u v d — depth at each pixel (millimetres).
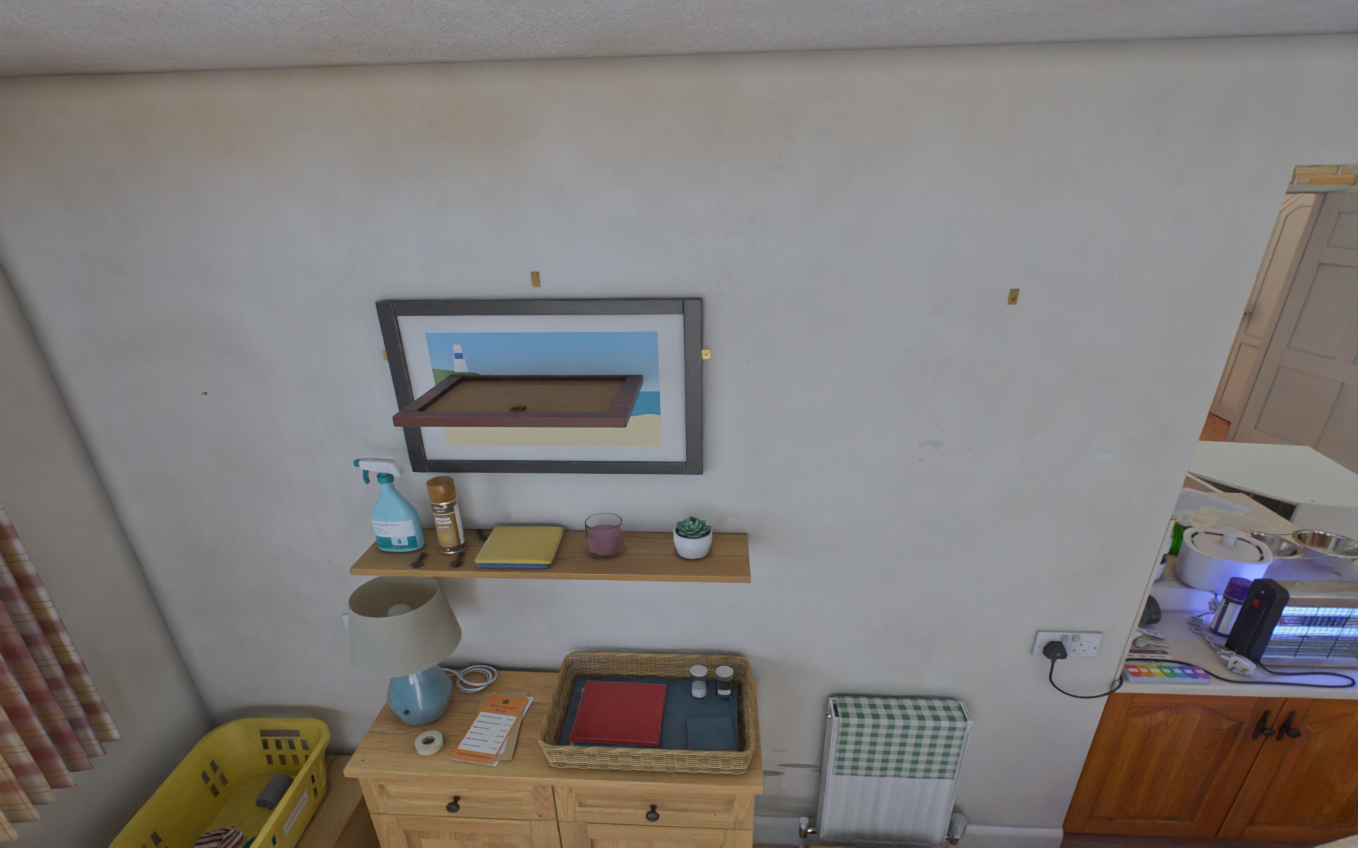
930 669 1752
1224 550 1908
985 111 1184
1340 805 1890
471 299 1393
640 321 1378
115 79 1250
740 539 1573
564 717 1659
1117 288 1302
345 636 1831
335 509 1648
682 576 1437
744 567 1462
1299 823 1938
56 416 1543
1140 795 1922
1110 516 1521
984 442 1461
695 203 1282
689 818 1542
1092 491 1496
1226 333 1326
